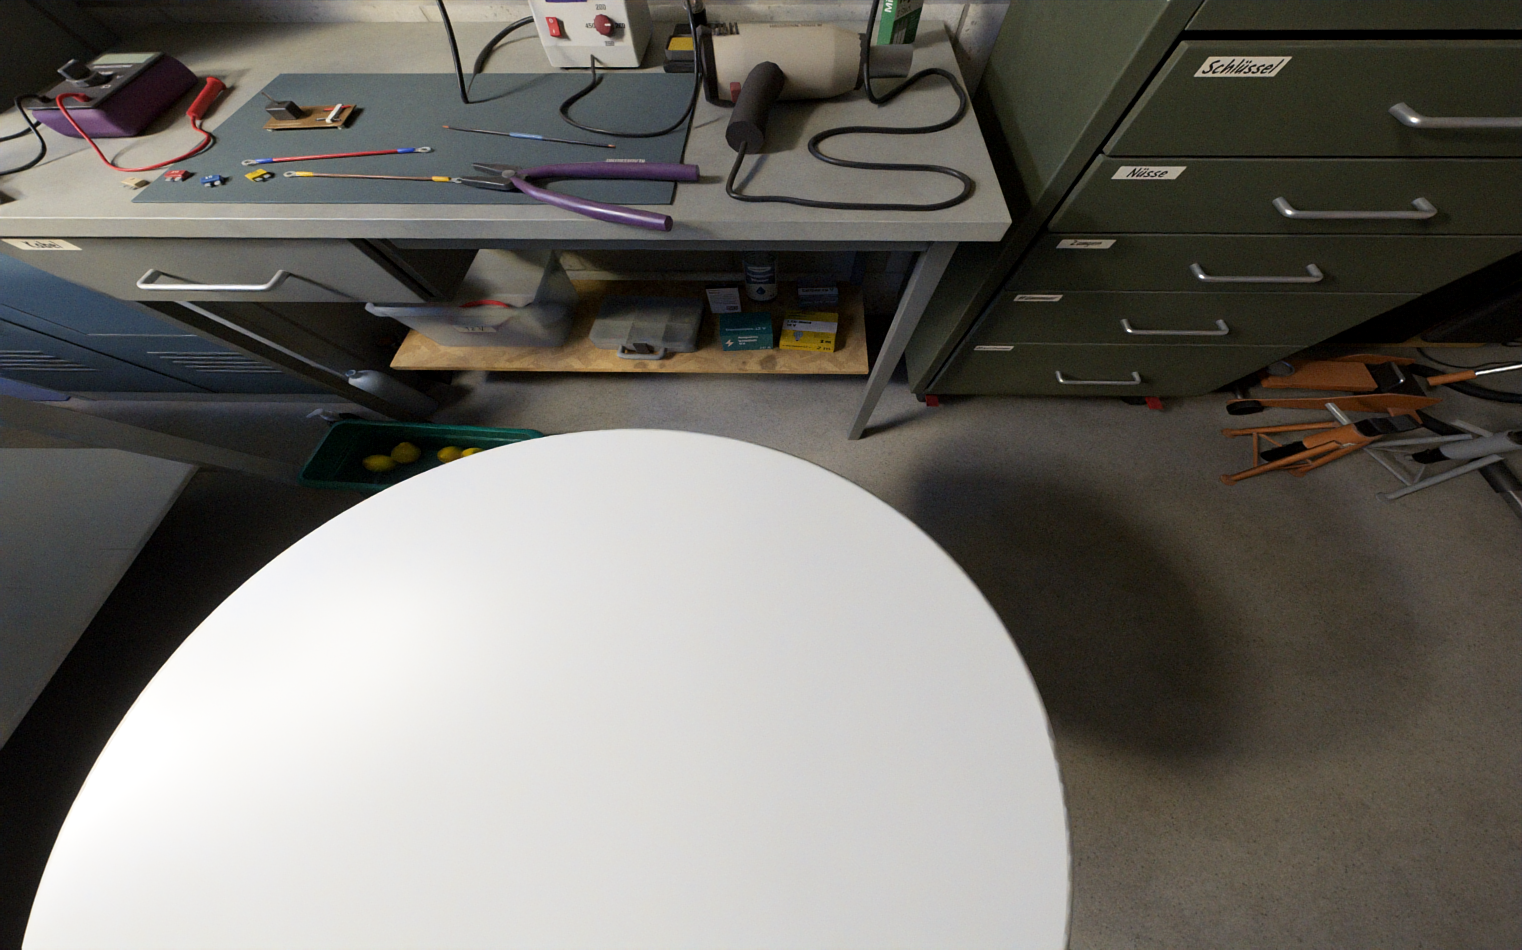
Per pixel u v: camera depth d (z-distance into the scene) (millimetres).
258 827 327
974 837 321
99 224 460
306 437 1189
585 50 570
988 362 906
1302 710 873
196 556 1037
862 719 356
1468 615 953
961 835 321
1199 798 809
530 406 1230
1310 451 961
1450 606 962
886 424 1193
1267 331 782
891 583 406
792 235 458
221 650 384
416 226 455
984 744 347
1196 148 462
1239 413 1182
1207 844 779
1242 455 1140
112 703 896
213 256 517
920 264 540
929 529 1054
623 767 342
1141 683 897
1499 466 1079
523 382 1270
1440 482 996
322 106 538
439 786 337
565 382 1269
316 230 463
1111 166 483
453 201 454
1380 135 445
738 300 1090
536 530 433
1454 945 717
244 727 357
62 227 465
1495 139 447
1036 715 356
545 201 442
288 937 299
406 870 315
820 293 1113
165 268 538
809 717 357
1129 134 449
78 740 866
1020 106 586
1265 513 1066
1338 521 1055
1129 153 468
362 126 525
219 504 1099
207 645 386
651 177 461
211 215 451
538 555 421
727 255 1145
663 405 1228
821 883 309
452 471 464
